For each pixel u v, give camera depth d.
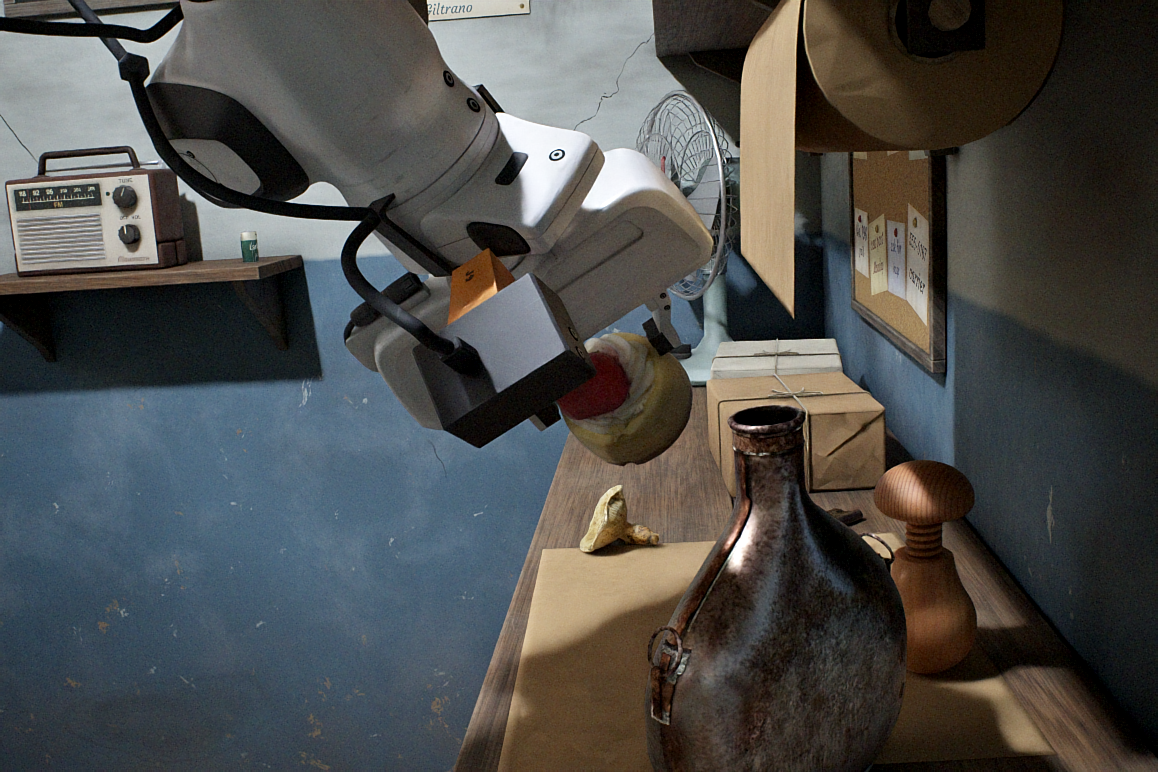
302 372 1.965
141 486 2.026
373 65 0.517
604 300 0.644
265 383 1.973
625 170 0.613
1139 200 0.600
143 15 1.864
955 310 1.011
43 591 2.079
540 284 0.506
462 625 2.037
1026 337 0.809
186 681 2.095
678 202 0.614
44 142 1.916
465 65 1.847
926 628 0.682
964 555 0.906
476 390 0.496
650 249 0.630
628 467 1.229
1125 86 0.610
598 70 1.835
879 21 0.502
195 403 1.989
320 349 1.955
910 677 0.703
